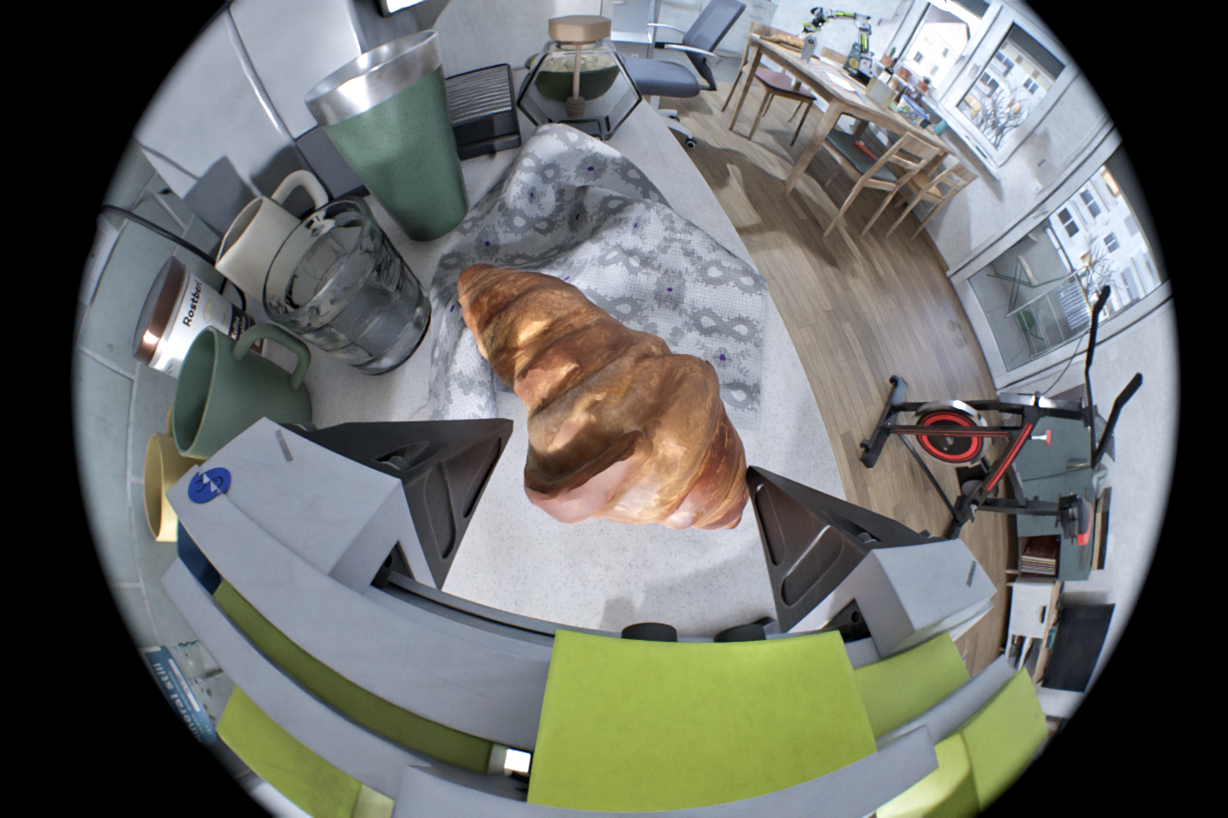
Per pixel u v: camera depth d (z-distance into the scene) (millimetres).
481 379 160
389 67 80
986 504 810
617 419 84
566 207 227
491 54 291
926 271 1576
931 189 1220
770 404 200
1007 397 585
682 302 207
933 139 981
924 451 1041
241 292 160
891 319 1379
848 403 1203
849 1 954
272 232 120
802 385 206
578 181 229
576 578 161
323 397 173
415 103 111
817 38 1558
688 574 166
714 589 164
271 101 80
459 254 212
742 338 208
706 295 209
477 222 215
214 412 78
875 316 1367
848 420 1180
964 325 1493
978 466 876
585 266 181
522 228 206
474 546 160
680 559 168
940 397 1279
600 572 163
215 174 83
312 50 68
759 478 103
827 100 941
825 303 1343
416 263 209
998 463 687
